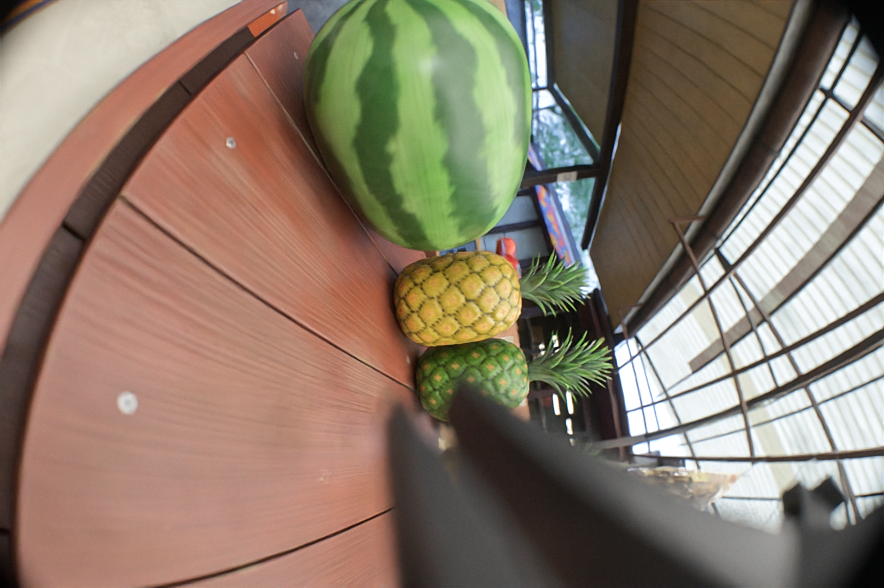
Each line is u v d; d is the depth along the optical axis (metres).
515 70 0.163
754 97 0.646
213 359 0.123
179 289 0.109
